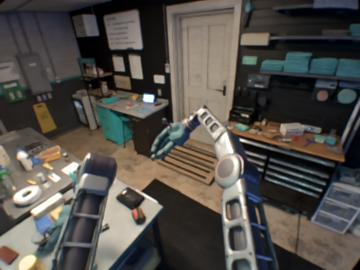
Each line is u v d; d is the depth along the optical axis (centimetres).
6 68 294.5
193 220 206.9
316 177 170.0
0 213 106.2
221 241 183.7
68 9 333.0
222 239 185.5
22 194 129.8
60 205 128.1
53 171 159.5
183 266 165.1
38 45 332.7
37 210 118.4
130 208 122.0
